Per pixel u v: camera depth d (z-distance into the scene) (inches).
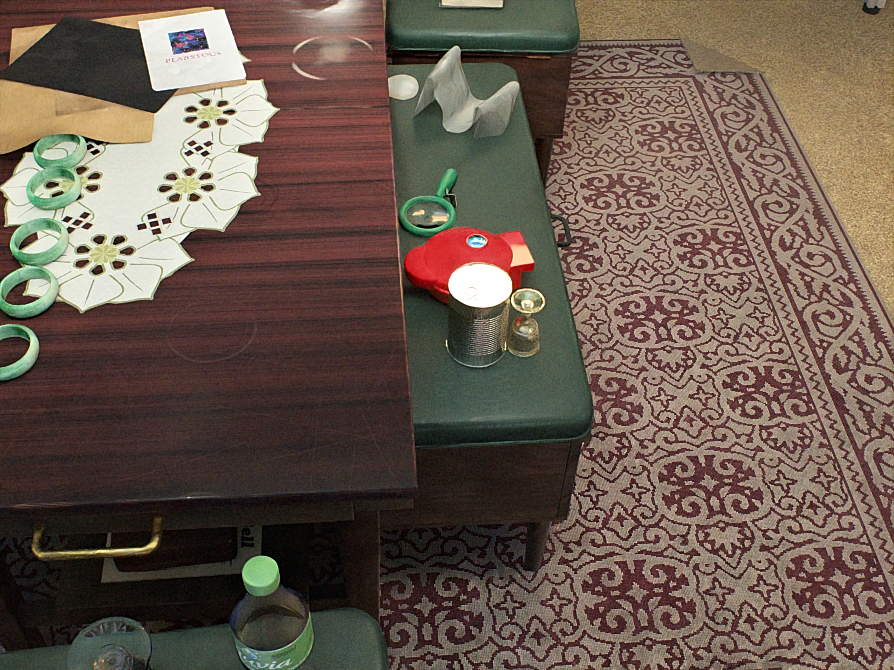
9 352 41.11
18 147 49.93
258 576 31.38
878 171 89.28
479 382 49.71
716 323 75.68
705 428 68.88
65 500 36.34
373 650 40.30
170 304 43.17
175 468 37.42
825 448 67.91
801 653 57.80
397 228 46.84
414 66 68.98
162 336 41.90
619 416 69.43
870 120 94.62
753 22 106.32
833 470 66.68
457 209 58.41
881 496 65.34
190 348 41.48
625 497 64.92
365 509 38.28
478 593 60.06
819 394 71.15
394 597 59.75
